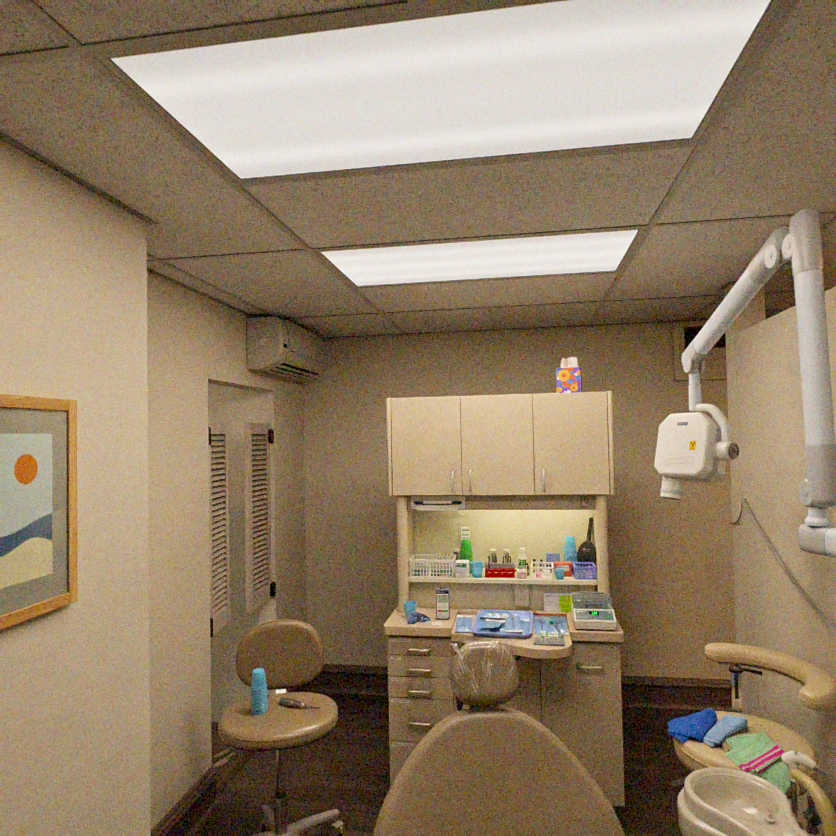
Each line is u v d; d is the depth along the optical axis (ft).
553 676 8.969
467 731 5.308
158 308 8.599
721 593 12.759
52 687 5.065
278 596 12.546
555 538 10.566
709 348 7.044
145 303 6.465
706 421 7.150
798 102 4.422
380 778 10.345
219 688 12.559
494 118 4.547
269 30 3.508
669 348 13.049
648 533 13.017
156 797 8.271
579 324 13.197
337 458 14.128
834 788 6.881
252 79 3.995
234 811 9.506
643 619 12.987
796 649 7.758
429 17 3.429
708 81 4.122
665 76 4.054
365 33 3.563
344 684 13.895
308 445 14.245
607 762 8.820
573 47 3.731
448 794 5.064
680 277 9.356
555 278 9.270
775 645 8.406
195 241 7.224
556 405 9.643
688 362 7.367
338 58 3.792
